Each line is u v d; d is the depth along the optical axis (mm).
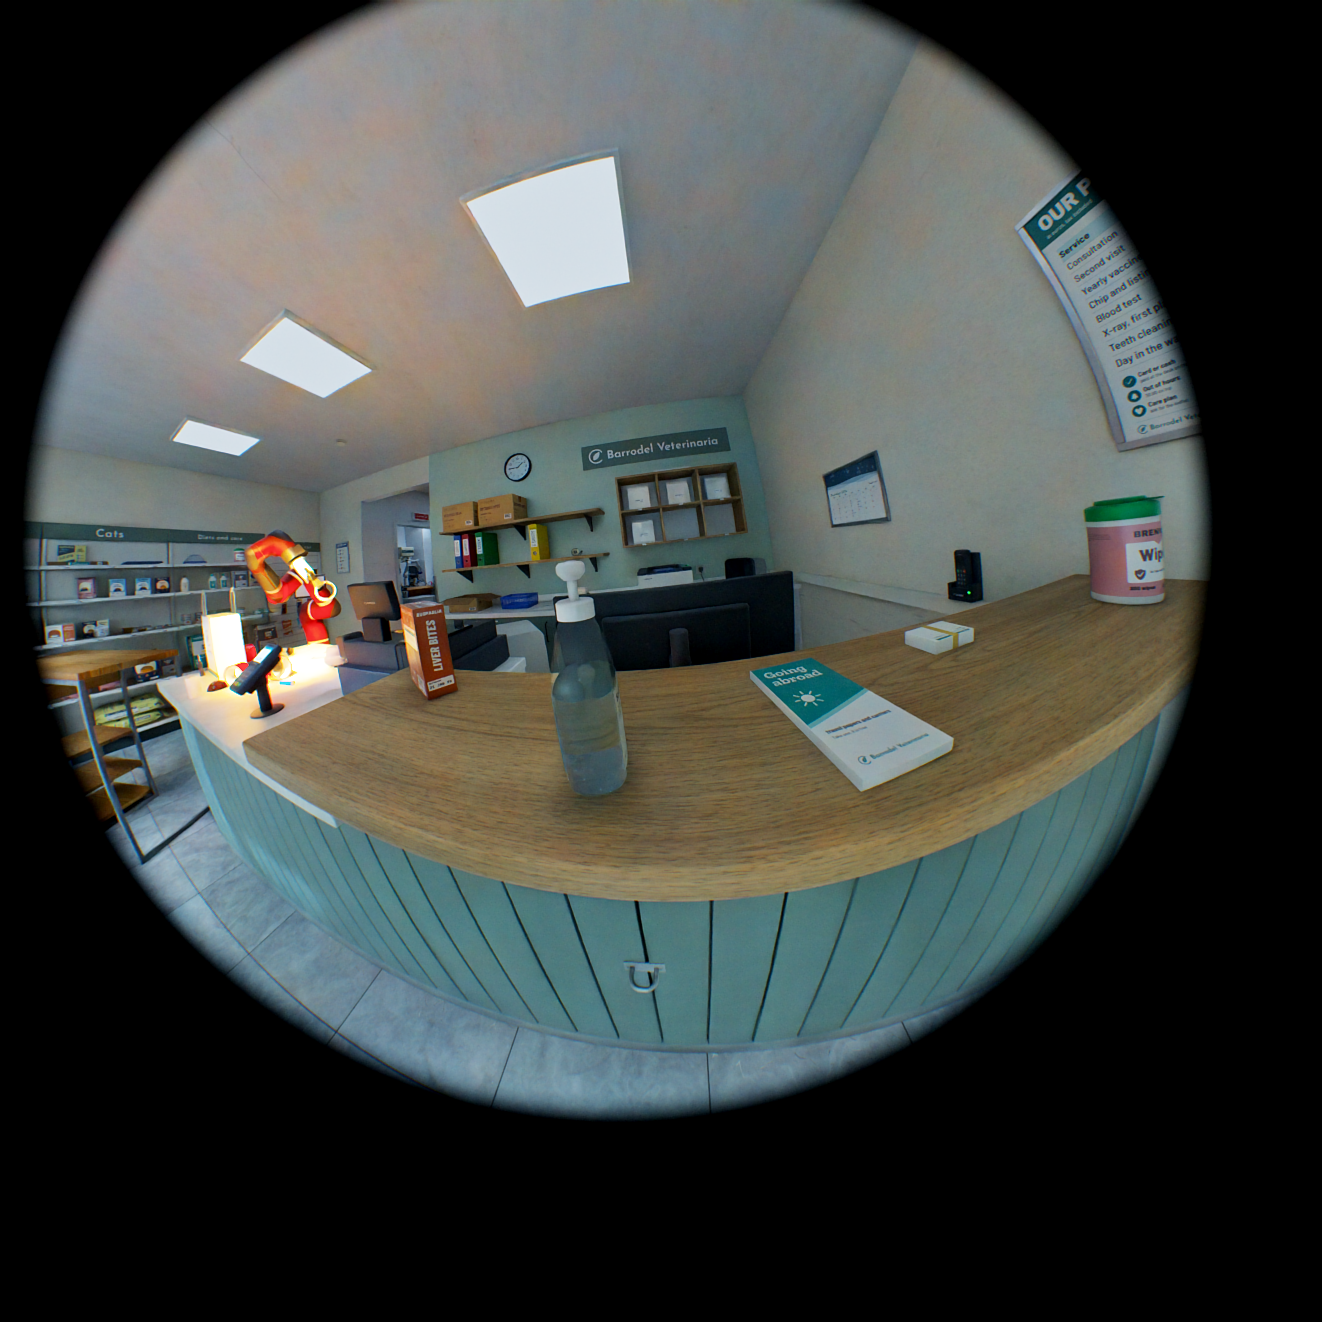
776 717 245
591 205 730
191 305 498
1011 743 105
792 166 567
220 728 354
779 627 540
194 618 1479
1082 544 280
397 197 557
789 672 312
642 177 654
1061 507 322
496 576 2628
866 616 1124
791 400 1569
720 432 2378
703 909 216
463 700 352
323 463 2361
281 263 582
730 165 597
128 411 671
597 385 2085
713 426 2403
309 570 900
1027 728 107
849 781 143
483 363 1601
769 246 925
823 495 1423
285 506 2628
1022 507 419
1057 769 71
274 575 903
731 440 2375
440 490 2779
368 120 309
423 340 1276
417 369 1494
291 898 355
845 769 150
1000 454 460
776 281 1125
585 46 264
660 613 561
